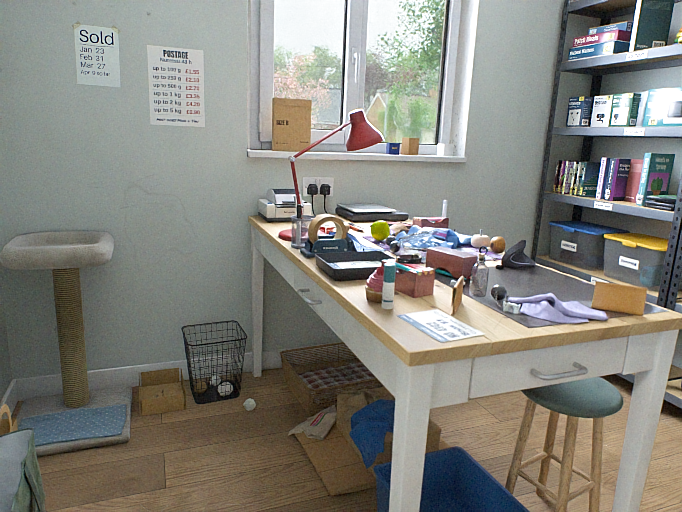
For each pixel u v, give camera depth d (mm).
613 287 1107
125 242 2068
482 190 2637
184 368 2262
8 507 1279
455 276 1321
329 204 2349
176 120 2031
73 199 1964
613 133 2296
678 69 2314
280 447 1818
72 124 1907
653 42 2215
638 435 1177
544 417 2093
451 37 2482
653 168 2196
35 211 1928
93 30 1862
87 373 2117
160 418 1968
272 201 2097
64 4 1814
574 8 2472
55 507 1488
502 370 974
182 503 1526
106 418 1893
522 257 1485
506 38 2485
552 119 2633
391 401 1842
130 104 1961
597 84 2704
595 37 2387
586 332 1005
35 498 1144
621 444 1926
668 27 2206
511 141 2633
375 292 1099
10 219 1904
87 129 1928
